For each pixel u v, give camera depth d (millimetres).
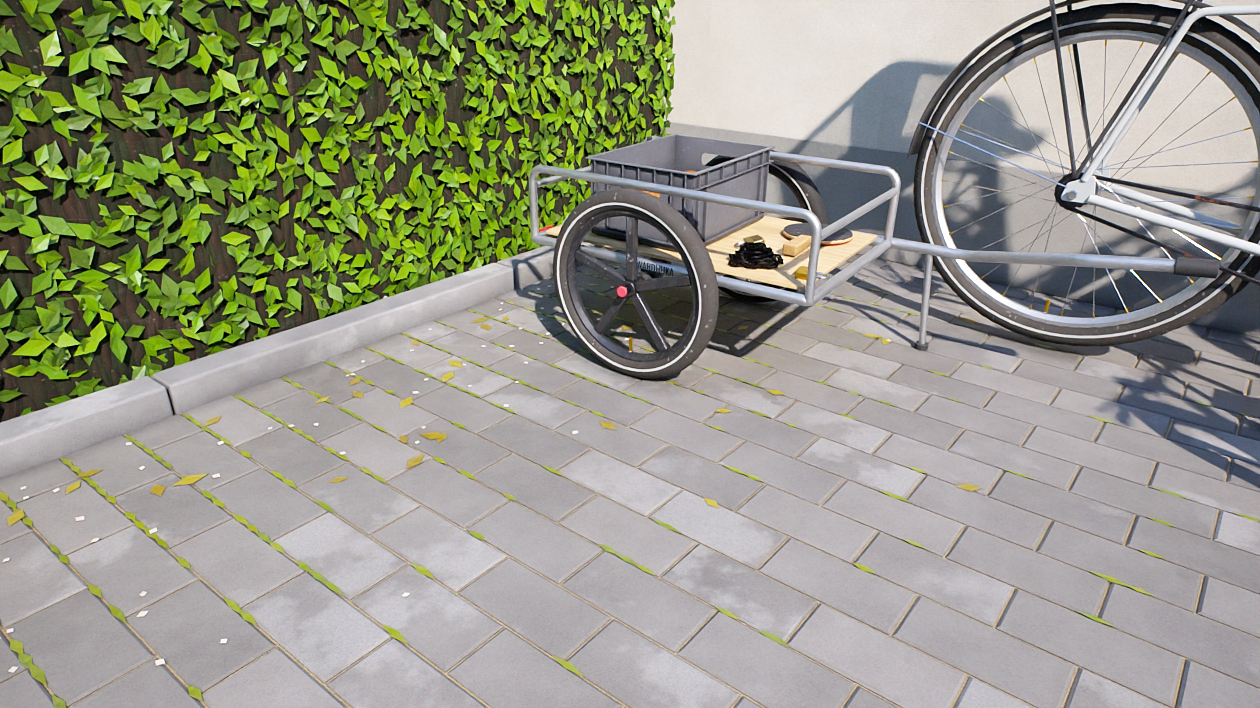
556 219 2394
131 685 962
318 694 950
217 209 1621
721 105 2623
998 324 1892
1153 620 1077
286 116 1680
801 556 1184
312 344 1739
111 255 1495
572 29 2250
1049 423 1550
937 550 1201
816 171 2488
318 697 946
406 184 1958
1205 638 1050
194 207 1584
